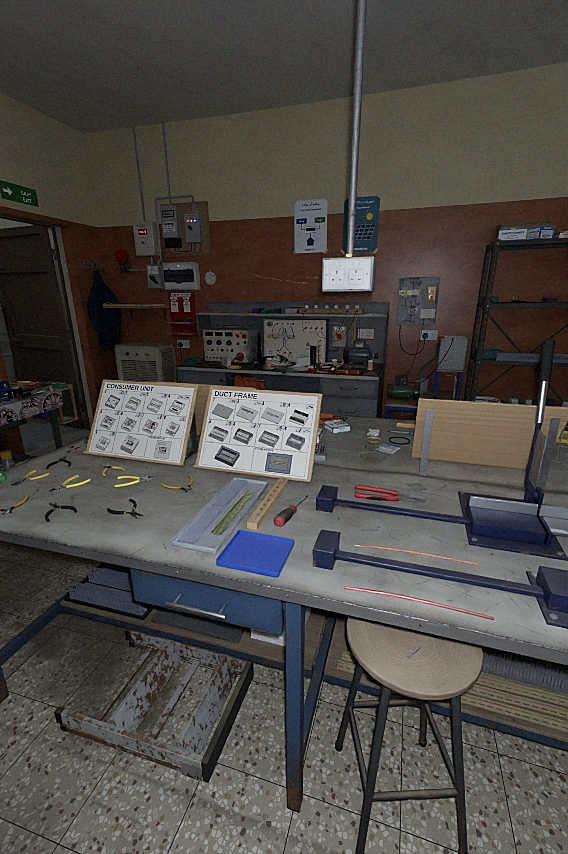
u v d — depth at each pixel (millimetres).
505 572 945
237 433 1492
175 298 4111
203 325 3980
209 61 2719
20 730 1424
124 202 4006
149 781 1271
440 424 1429
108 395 1679
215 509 1194
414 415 3806
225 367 3527
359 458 1601
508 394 3515
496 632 779
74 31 2435
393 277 3497
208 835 1147
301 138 3384
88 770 1303
